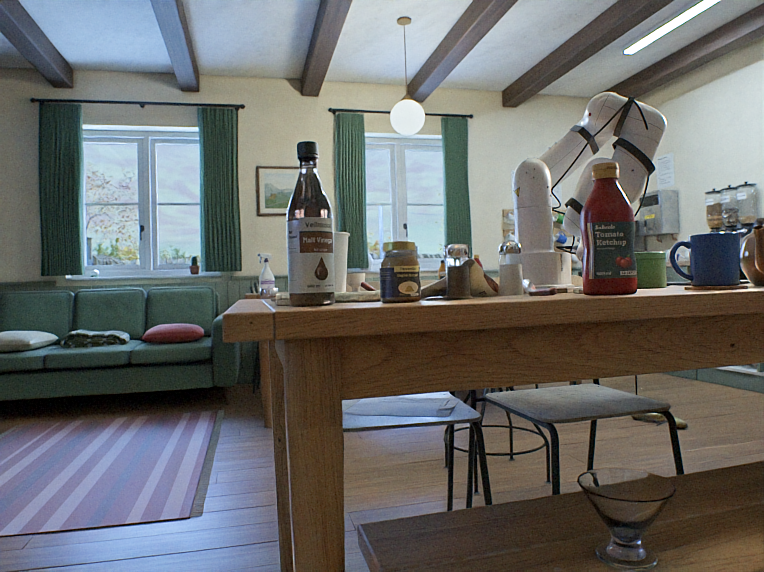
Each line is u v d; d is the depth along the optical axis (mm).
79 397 4061
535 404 1429
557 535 696
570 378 792
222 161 4396
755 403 3162
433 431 2855
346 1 3100
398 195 4972
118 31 3637
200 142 4357
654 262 1183
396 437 2766
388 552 669
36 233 4145
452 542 689
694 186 4575
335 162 4709
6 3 3001
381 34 3852
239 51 4045
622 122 1086
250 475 2257
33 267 4136
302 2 3372
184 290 4144
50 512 1885
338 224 4706
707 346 852
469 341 756
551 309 724
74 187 4132
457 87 4960
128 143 4465
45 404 3820
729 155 4215
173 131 4523
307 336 647
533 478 2116
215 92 4482
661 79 4453
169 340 3594
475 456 1985
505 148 5091
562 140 1248
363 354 720
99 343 3561
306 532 688
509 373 769
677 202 4749
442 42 3961
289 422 684
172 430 3005
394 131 4839
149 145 4496
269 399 3029
